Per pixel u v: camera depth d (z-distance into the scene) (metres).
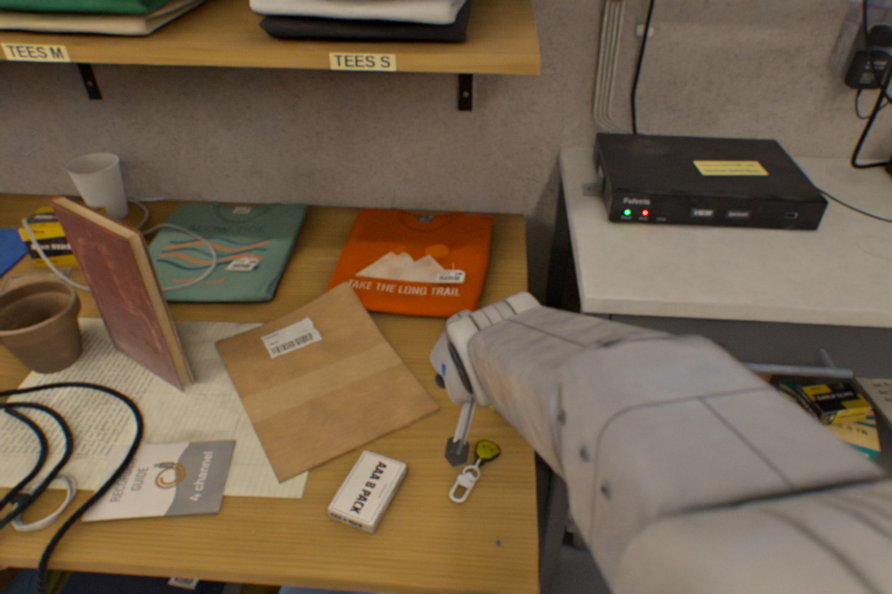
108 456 0.734
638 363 0.219
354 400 0.803
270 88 1.088
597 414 0.200
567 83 1.045
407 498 0.692
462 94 1.066
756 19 0.963
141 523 0.665
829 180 1.015
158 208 1.207
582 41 1.002
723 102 1.045
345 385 0.824
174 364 0.794
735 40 0.984
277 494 0.694
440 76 1.054
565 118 1.083
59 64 1.089
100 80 1.101
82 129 1.162
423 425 0.776
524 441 0.757
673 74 1.023
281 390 0.815
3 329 0.818
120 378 0.836
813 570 0.113
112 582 1.025
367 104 1.093
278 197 1.221
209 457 0.728
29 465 0.723
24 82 1.114
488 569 0.626
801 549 0.118
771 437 0.175
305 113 1.112
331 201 1.218
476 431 0.769
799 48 0.985
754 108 1.047
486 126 1.102
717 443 0.174
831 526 0.125
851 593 0.108
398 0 0.703
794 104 1.038
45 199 1.233
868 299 0.759
